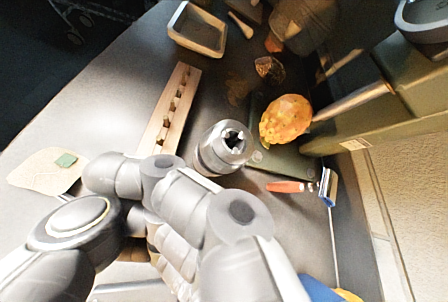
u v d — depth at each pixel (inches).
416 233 6.75
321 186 5.15
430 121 4.69
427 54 3.20
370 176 9.64
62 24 37.51
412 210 7.16
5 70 27.86
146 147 5.93
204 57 10.89
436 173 6.71
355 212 9.42
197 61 10.35
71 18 39.44
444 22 2.53
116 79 7.04
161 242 2.04
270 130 7.65
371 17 12.53
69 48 36.20
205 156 4.20
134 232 2.19
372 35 12.07
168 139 6.51
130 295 4.09
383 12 11.52
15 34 31.02
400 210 7.62
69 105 5.64
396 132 5.76
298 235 8.84
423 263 6.21
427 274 5.99
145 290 4.31
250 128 9.42
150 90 7.74
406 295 6.35
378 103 6.24
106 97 6.50
